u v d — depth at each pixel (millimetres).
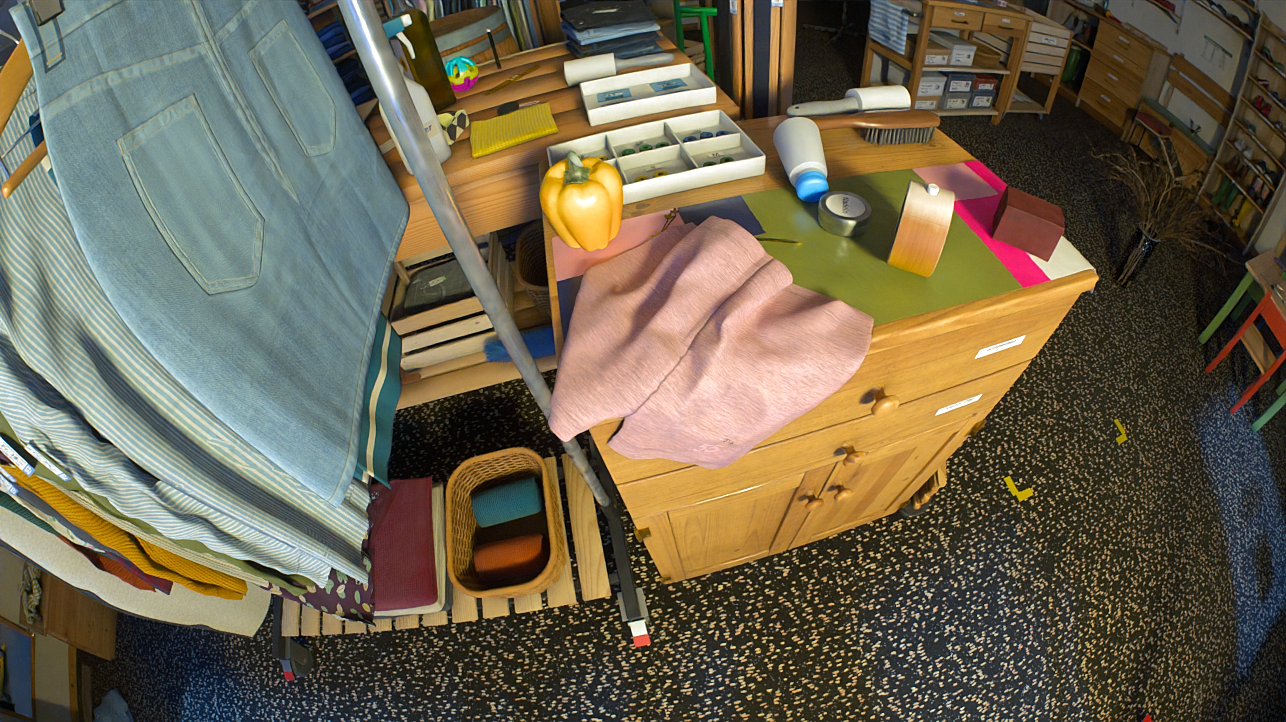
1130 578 876
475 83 963
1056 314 461
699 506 640
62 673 661
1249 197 1343
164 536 321
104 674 831
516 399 1509
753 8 757
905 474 833
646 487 542
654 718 925
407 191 679
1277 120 861
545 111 748
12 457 133
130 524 304
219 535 365
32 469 156
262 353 266
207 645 1019
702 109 705
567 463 1165
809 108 611
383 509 982
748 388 394
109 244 137
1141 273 1545
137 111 145
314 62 360
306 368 317
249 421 243
